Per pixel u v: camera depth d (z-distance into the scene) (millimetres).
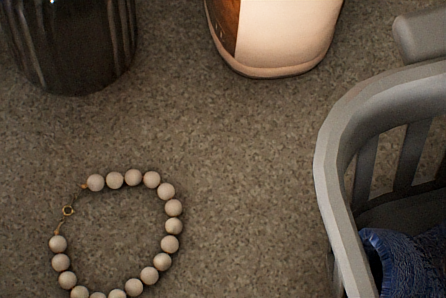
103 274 530
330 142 407
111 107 557
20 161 546
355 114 411
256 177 548
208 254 535
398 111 434
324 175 403
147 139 552
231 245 536
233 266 533
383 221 539
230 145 553
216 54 568
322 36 524
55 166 546
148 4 576
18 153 547
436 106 440
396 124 446
